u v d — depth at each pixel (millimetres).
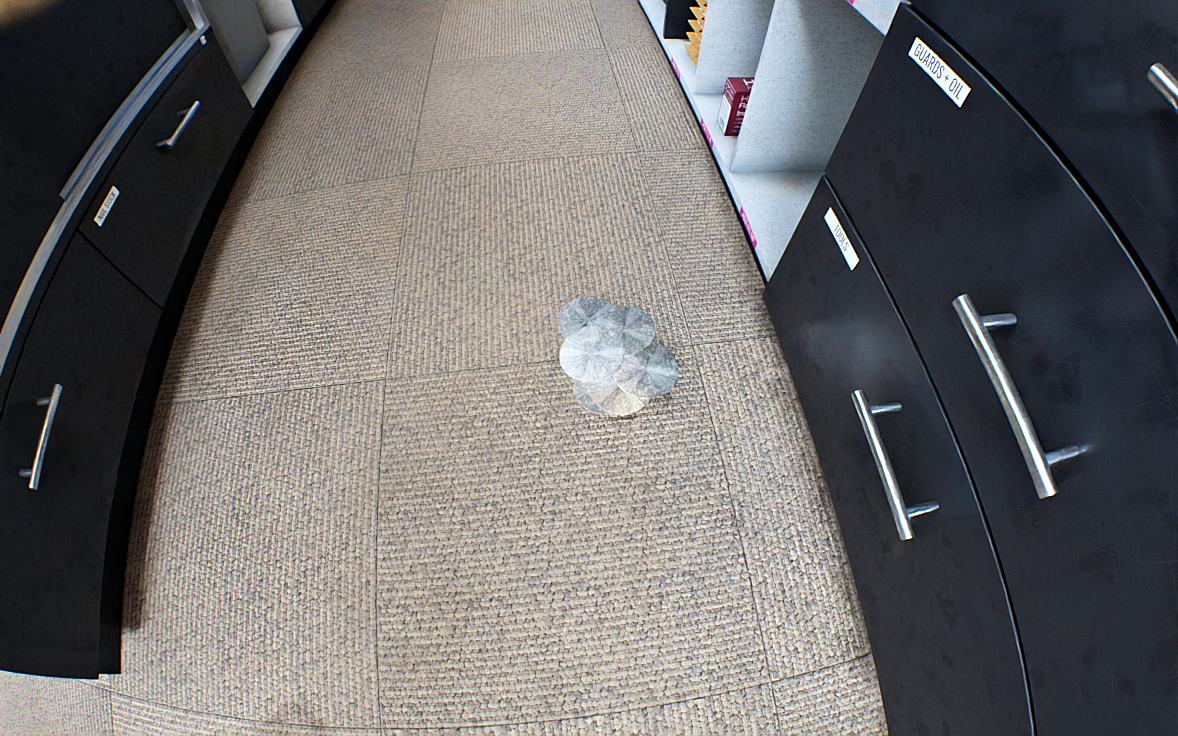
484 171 946
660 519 619
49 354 417
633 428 682
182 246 707
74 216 457
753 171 779
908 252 360
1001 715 253
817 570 585
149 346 618
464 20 1315
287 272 820
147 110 587
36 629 308
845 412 486
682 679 523
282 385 707
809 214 510
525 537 606
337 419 681
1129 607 166
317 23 1344
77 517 430
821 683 516
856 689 509
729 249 848
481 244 848
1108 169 173
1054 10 172
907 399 382
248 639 522
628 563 592
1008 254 259
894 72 330
